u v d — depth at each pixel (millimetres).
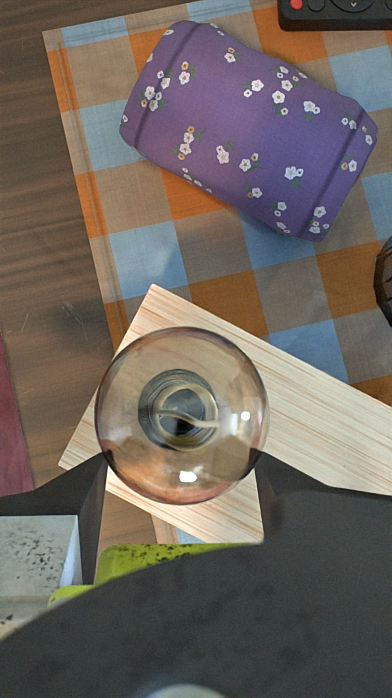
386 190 355
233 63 281
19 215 344
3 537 142
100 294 342
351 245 350
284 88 280
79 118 350
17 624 121
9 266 341
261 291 345
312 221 296
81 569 156
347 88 360
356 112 285
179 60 278
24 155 348
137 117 292
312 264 348
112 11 360
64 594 112
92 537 175
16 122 350
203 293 343
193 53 278
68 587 113
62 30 356
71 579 142
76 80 353
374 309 347
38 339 338
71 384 336
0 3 357
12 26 356
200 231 347
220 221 348
